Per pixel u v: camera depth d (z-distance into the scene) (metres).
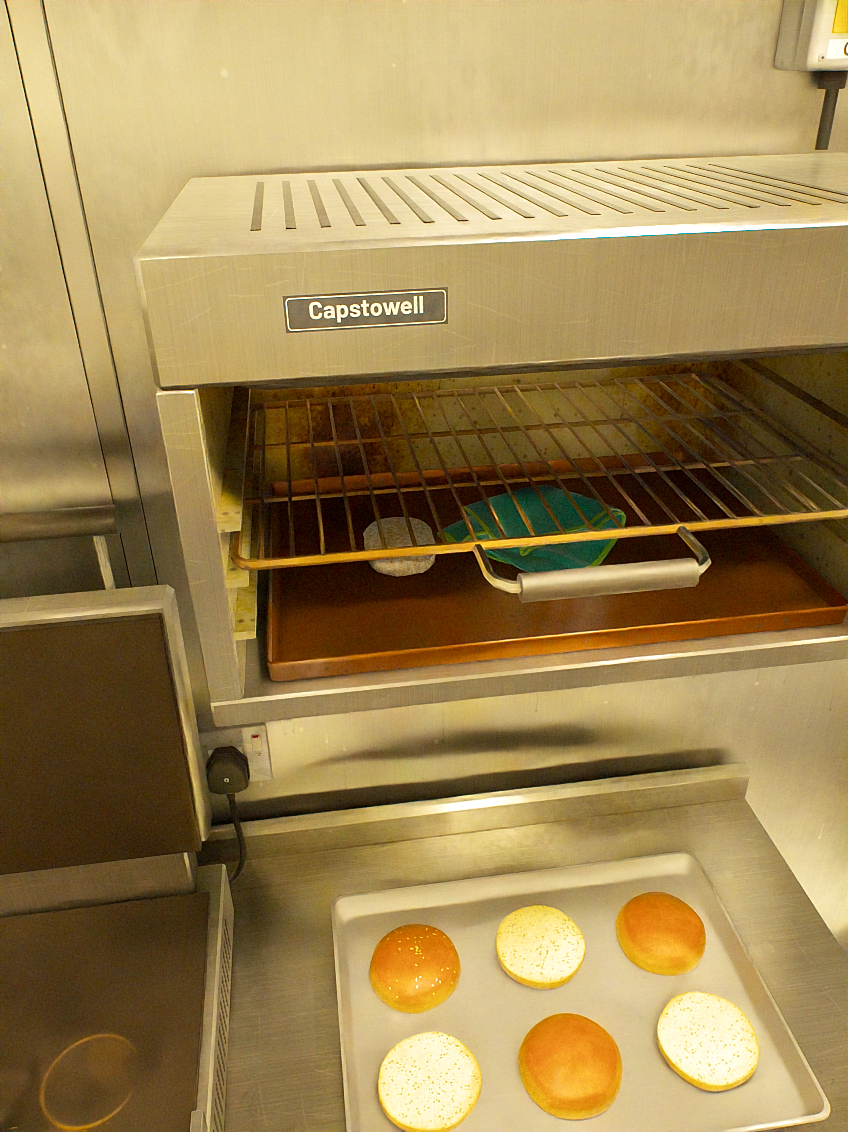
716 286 0.504
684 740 1.205
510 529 0.779
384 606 0.698
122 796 0.882
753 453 0.816
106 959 0.891
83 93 0.736
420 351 0.498
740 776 1.203
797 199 0.556
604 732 1.177
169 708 0.849
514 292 0.489
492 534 0.767
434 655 0.622
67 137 0.749
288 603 0.706
